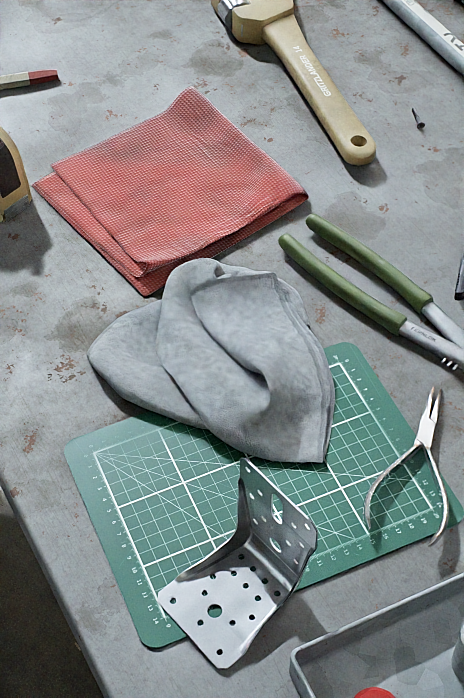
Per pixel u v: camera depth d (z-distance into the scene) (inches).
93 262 36.79
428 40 43.23
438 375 33.73
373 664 28.02
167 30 44.50
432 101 41.61
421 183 38.91
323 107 40.11
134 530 30.47
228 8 43.47
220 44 43.91
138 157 39.58
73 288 36.09
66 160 39.44
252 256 36.87
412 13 43.76
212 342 33.56
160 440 32.28
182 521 30.62
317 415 32.37
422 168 39.38
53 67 43.14
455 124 40.80
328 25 44.57
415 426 32.59
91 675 64.13
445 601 29.01
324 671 27.92
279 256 36.85
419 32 43.57
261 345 32.72
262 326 33.86
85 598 29.35
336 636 27.58
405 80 42.39
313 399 32.45
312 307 35.46
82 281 36.27
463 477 31.50
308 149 40.07
